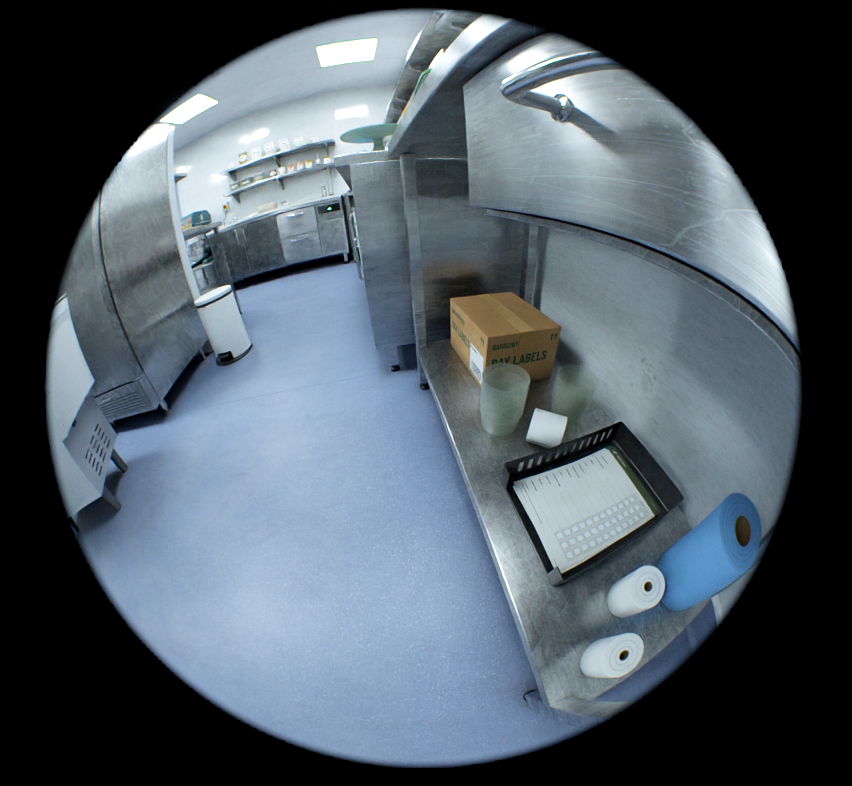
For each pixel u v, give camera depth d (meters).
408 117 0.330
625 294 0.572
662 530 0.391
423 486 0.784
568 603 0.336
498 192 0.200
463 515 0.701
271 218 2.590
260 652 0.375
